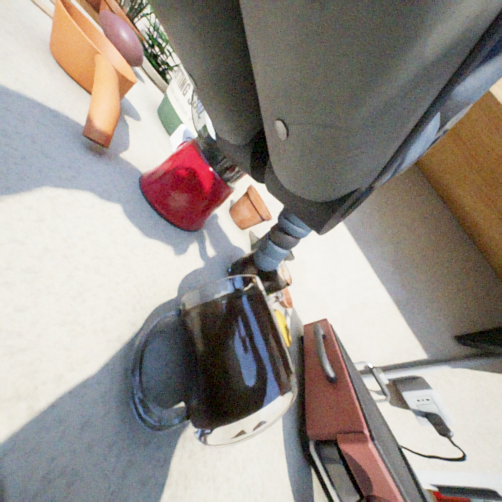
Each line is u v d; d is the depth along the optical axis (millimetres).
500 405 383
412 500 209
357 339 489
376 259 456
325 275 511
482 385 392
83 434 72
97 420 77
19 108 116
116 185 156
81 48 159
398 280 440
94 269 106
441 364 406
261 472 136
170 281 154
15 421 61
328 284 509
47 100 138
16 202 90
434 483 449
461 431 413
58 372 74
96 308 97
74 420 71
